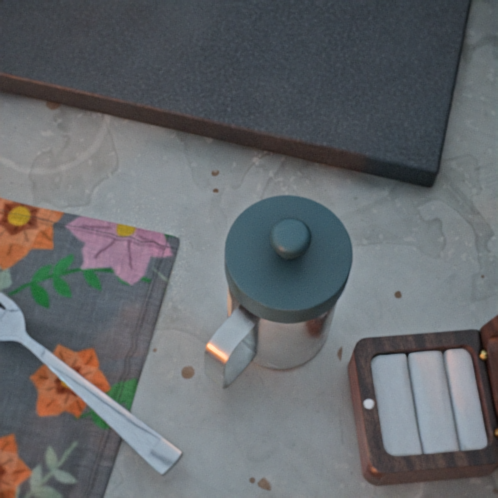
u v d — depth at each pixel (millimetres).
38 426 631
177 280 677
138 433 599
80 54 722
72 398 639
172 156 717
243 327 580
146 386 646
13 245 683
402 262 688
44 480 617
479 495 623
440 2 751
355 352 625
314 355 653
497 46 766
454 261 689
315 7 746
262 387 648
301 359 642
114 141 721
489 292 680
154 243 686
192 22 737
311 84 717
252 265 568
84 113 730
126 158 715
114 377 646
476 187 714
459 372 629
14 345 653
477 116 739
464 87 749
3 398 638
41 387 642
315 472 626
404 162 693
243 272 566
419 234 697
